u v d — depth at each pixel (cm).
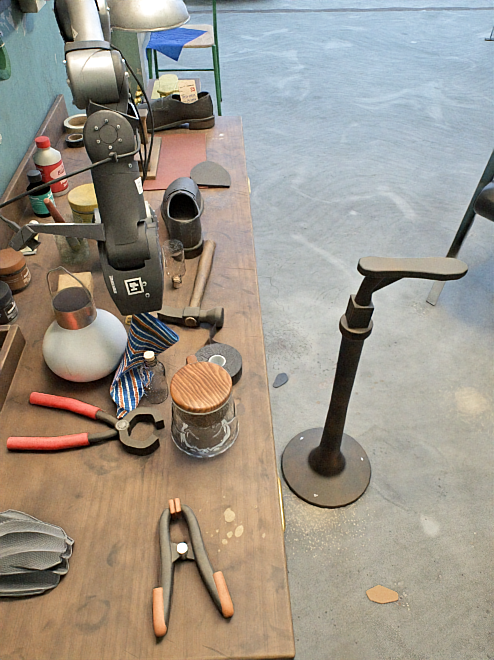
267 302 192.7
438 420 154.9
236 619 60.3
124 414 79.6
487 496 137.5
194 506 70.2
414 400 160.2
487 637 113.8
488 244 219.1
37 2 127.4
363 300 97.5
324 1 512.3
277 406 158.6
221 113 292.2
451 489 138.9
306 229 227.1
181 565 64.7
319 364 170.8
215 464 74.8
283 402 159.6
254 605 61.4
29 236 67.8
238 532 67.6
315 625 115.5
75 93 64.5
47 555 62.8
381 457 145.9
